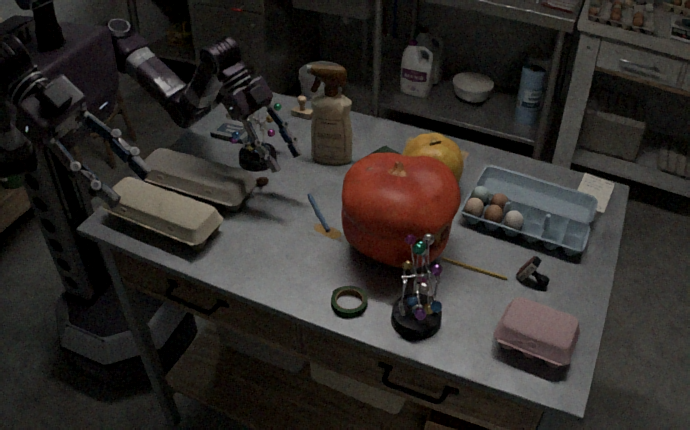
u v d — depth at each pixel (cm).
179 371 195.2
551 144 329.3
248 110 134.2
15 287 248.2
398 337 119.1
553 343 108.7
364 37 349.8
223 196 143.3
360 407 186.0
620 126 273.0
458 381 113.0
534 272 127.7
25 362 218.8
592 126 279.0
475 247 138.0
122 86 363.6
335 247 138.0
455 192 125.0
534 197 150.7
